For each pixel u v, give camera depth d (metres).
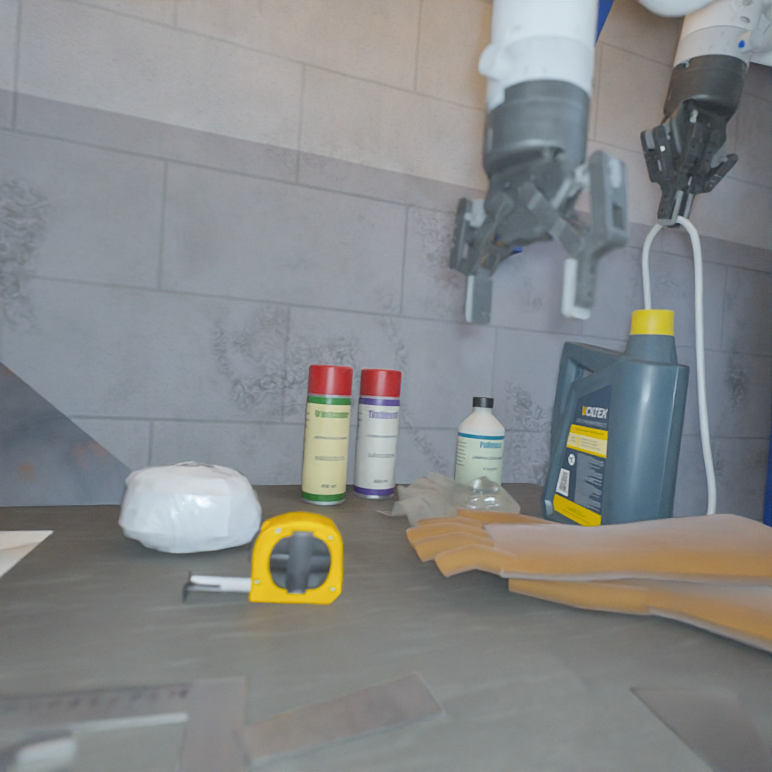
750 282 1.245
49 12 0.746
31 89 0.742
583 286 0.343
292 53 0.863
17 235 0.743
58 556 0.501
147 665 0.332
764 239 1.256
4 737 0.262
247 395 0.859
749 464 1.268
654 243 1.140
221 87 0.828
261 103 0.849
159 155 0.801
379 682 0.330
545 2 0.354
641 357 0.601
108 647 0.350
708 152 0.594
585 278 0.344
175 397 0.822
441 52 0.953
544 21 0.354
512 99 0.363
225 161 0.834
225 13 0.826
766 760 0.280
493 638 0.397
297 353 0.885
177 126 0.808
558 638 0.404
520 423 1.041
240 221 0.845
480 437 0.815
